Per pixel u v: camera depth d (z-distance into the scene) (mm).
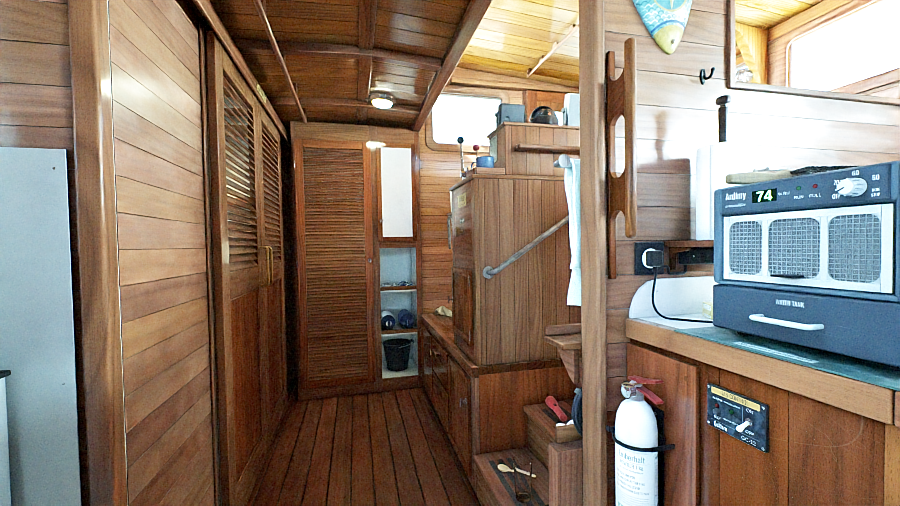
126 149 954
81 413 850
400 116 2849
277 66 2023
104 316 847
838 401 558
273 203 2541
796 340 654
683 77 1032
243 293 1749
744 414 704
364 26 1679
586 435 1027
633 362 978
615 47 979
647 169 1011
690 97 1039
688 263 1006
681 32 1009
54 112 827
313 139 2867
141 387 994
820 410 595
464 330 1917
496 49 2887
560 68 3129
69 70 831
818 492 600
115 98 914
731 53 1056
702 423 800
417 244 3093
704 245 908
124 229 937
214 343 1480
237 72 1738
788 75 2401
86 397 842
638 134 1001
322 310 2920
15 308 806
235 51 1643
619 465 884
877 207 552
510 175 1793
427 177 3153
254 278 1944
